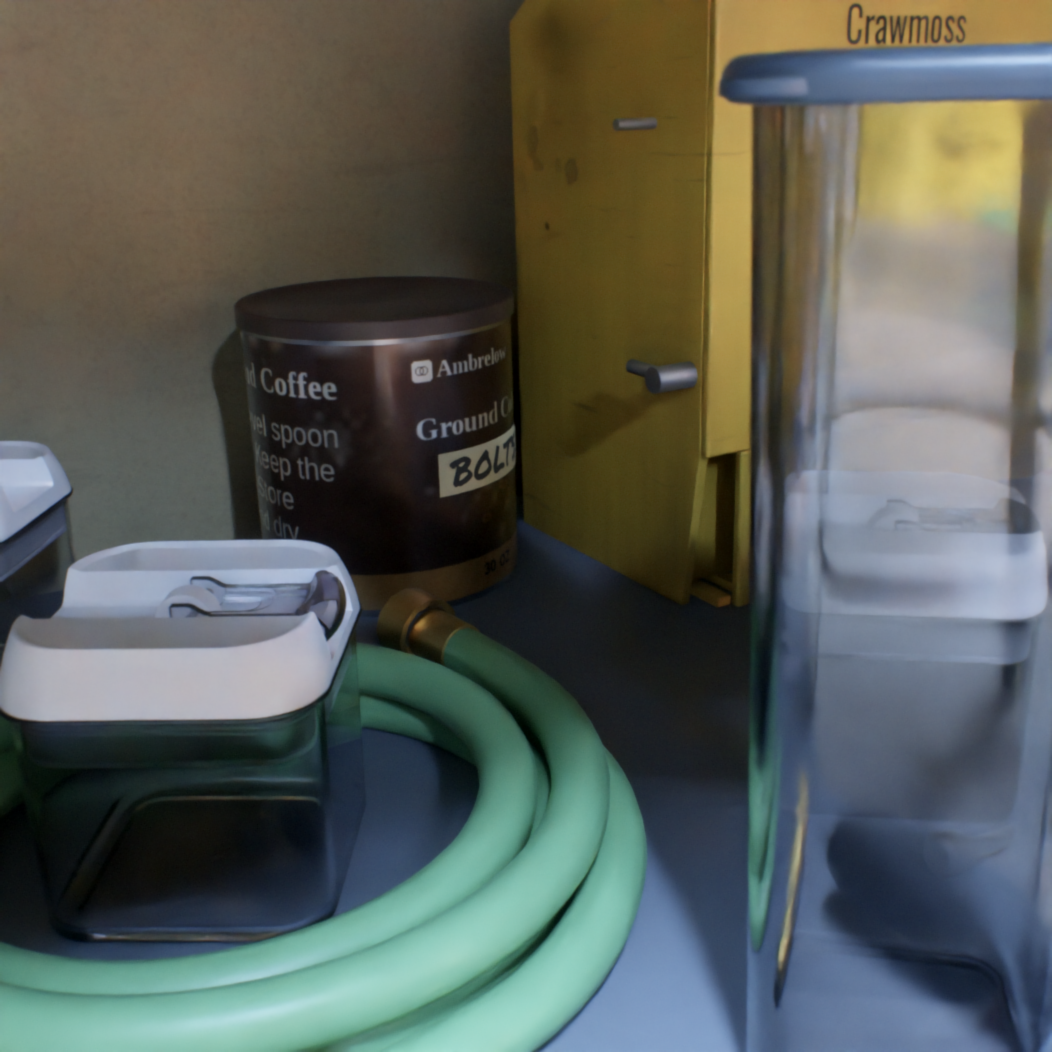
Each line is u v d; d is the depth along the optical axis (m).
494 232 0.868
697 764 0.537
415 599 0.580
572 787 0.443
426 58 0.809
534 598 0.713
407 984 0.356
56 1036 0.336
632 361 0.669
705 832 0.489
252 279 0.789
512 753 0.470
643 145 0.647
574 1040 0.385
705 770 0.532
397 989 0.355
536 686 0.515
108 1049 0.334
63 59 0.701
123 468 0.780
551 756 0.476
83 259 0.735
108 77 0.715
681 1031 0.387
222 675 0.394
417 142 0.821
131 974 0.365
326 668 0.416
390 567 0.683
